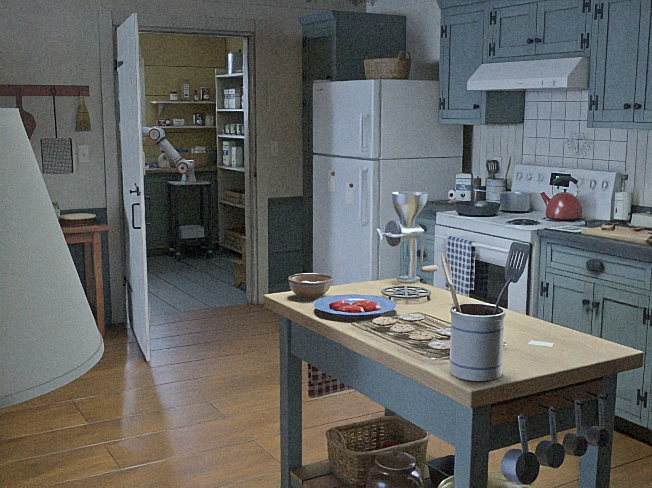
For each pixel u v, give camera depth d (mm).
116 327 5463
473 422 1871
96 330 876
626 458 3416
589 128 4377
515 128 4877
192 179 7851
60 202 5259
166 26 5419
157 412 3930
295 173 6118
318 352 2536
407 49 5789
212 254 7973
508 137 4937
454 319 1874
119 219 5457
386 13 5981
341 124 5131
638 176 4121
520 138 4846
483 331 1836
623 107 3760
